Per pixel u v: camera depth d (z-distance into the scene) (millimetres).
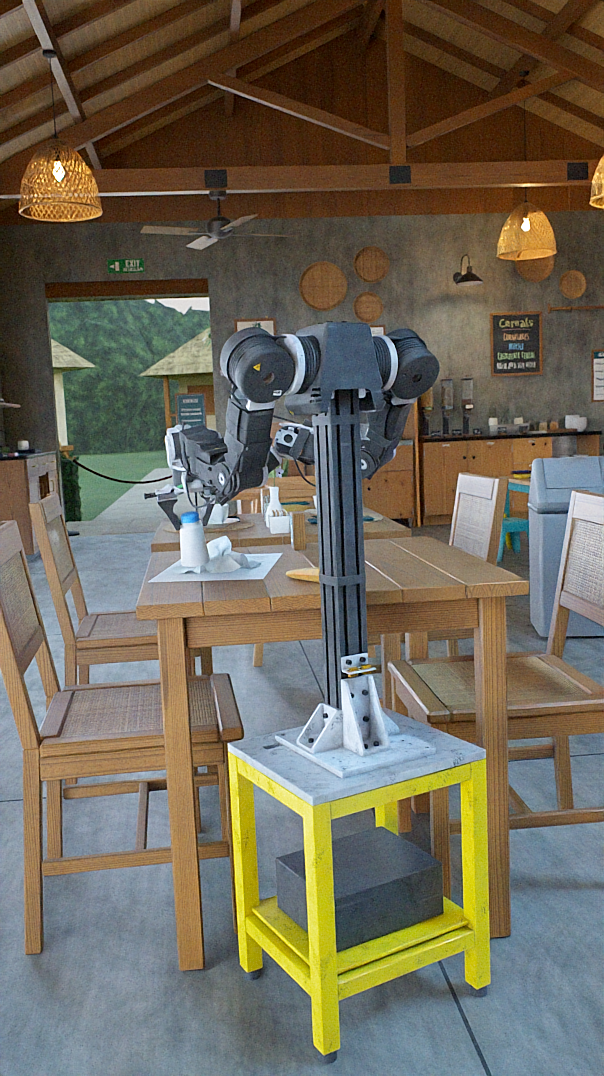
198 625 1784
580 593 2274
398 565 2055
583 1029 1631
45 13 5648
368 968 1607
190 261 9303
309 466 9314
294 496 4149
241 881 1788
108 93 7652
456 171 7683
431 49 9029
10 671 1867
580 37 7653
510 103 7675
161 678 1777
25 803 1902
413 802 2541
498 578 1837
